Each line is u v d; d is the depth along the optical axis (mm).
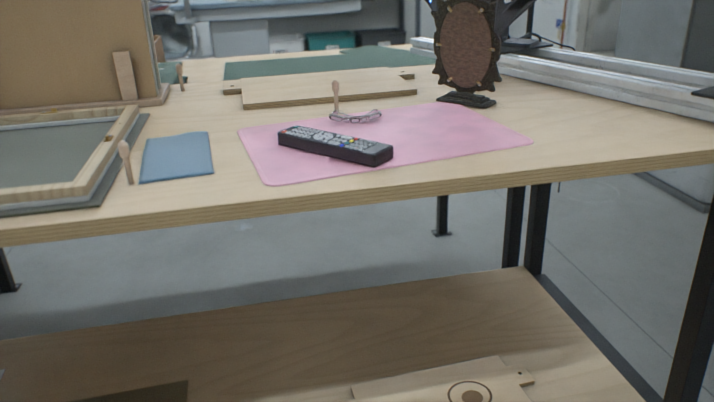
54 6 1058
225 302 2058
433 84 1209
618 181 2936
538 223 1567
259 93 1141
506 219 1745
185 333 1417
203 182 745
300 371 1274
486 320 1420
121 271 2286
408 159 790
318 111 1045
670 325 1844
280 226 2603
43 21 1062
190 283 2184
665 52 3038
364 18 5565
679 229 2438
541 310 1450
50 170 797
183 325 1447
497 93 1118
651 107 980
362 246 2403
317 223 2618
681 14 2896
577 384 1206
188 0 2991
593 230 2458
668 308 1928
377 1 5525
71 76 1095
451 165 768
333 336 1384
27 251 2471
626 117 940
